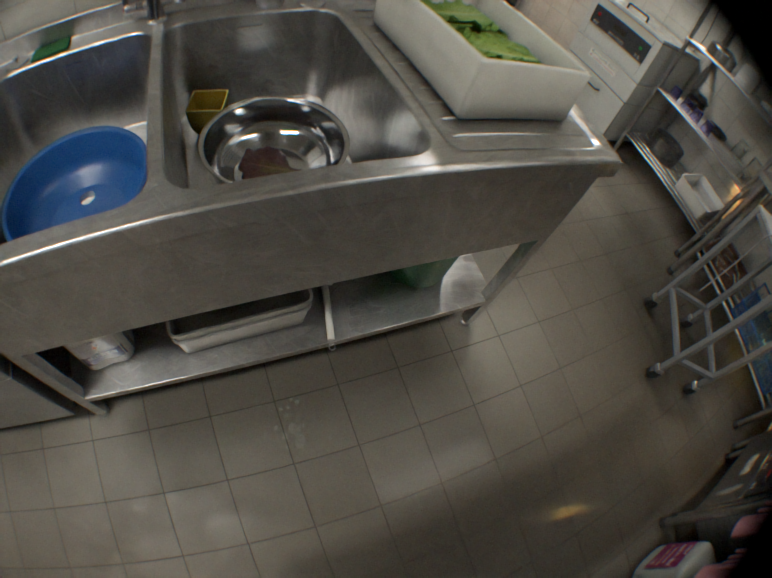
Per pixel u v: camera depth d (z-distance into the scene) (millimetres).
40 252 428
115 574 891
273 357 1096
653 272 1750
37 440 1028
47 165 717
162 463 1088
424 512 1130
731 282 1523
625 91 1769
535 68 570
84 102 779
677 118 1904
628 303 1621
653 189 2113
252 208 518
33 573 811
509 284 1557
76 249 454
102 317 621
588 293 1604
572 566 1066
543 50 689
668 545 1031
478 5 804
